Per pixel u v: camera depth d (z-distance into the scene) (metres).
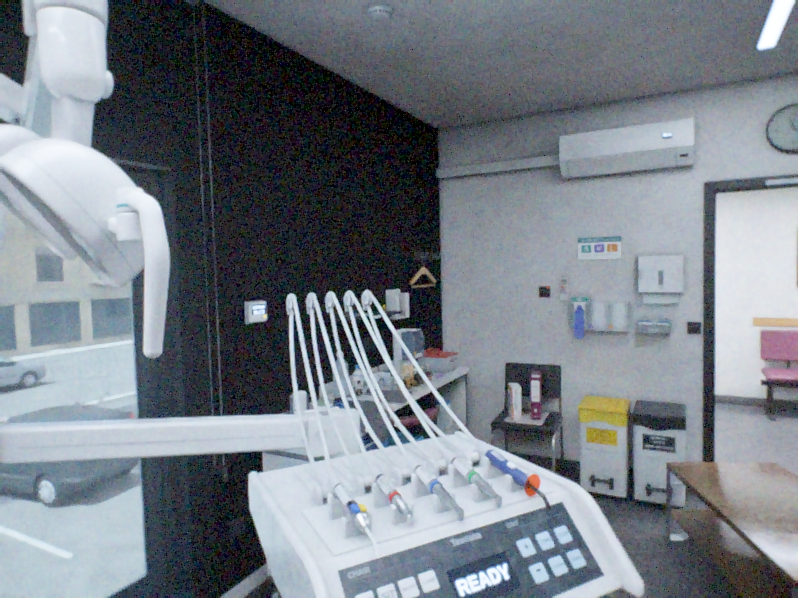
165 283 0.497
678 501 3.379
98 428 1.029
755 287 5.672
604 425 3.558
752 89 3.365
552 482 0.939
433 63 2.969
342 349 3.149
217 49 2.293
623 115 3.725
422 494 0.888
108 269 0.548
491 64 3.006
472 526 0.803
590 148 3.647
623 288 3.792
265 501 0.885
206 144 2.240
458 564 0.754
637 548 2.951
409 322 3.932
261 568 2.541
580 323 3.858
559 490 0.905
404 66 3.002
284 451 2.266
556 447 4.085
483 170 4.162
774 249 5.574
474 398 4.380
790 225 5.497
